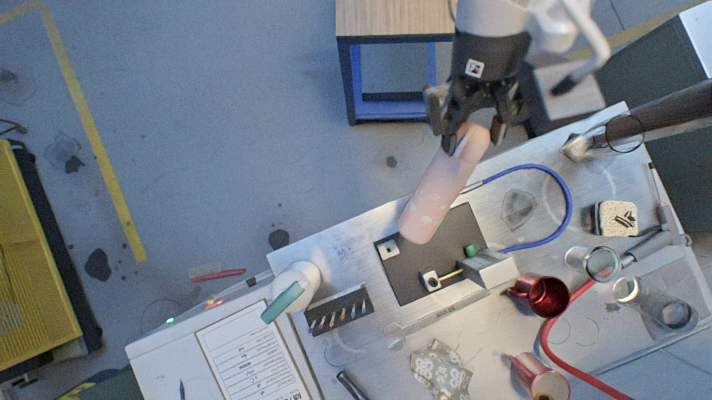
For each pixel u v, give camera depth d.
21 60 1.718
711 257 0.998
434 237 0.728
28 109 1.709
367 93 1.434
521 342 0.747
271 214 1.670
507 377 0.745
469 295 0.746
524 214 0.755
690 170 0.884
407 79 1.425
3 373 1.478
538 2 0.270
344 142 1.674
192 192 1.680
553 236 0.743
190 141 1.688
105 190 1.689
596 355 0.743
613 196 0.753
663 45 0.824
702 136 0.821
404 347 0.751
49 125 1.704
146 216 1.681
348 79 1.079
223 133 1.687
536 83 0.234
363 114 1.539
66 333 1.471
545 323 0.738
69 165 1.696
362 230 0.761
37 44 1.719
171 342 0.883
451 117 0.400
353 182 1.667
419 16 0.807
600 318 0.745
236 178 1.678
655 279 0.745
